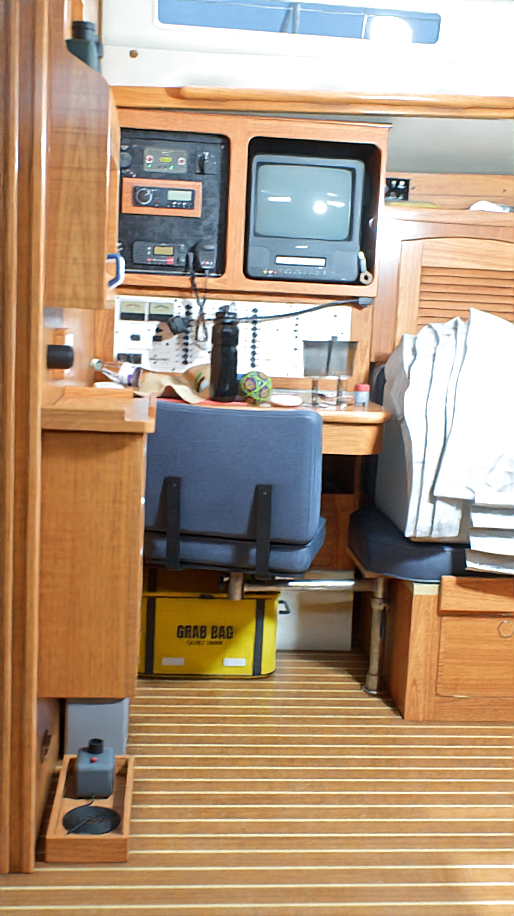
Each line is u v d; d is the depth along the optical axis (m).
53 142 1.589
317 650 2.997
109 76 2.696
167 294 2.903
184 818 1.976
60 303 1.629
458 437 2.313
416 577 2.464
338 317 2.957
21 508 1.664
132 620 1.727
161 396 2.524
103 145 1.597
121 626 1.727
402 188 3.157
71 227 1.612
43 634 1.716
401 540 2.511
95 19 2.533
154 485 2.339
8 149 1.568
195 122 2.781
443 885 1.787
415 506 2.368
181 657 2.706
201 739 2.341
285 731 2.408
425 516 2.370
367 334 2.976
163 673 2.710
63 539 1.694
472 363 2.533
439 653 2.490
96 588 1.713
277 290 2.874
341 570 2.999
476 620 2.485
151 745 2.296
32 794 1.737
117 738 2.198
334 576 2.989
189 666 2.712
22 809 1.740
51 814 1.870
